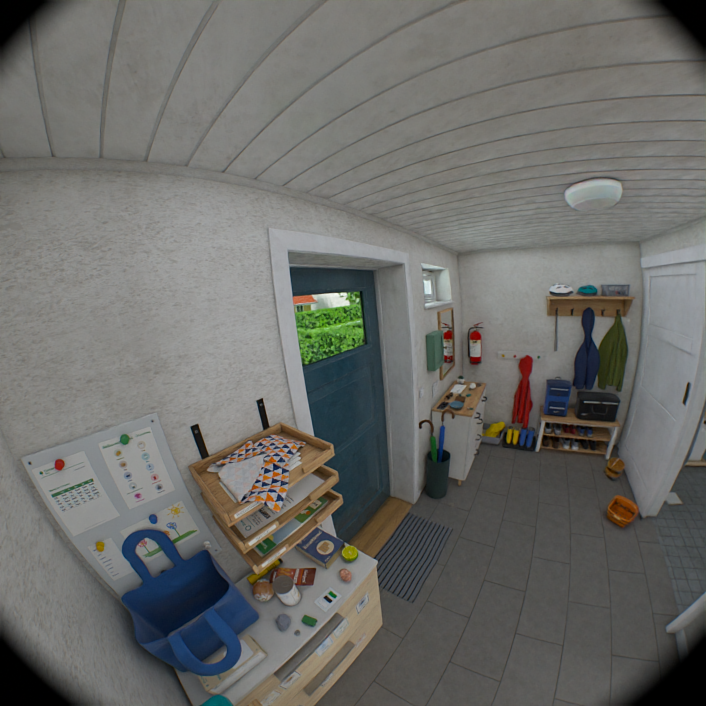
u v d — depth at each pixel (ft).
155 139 1.168
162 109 0.936
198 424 2.003
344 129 1.636
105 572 1.004
